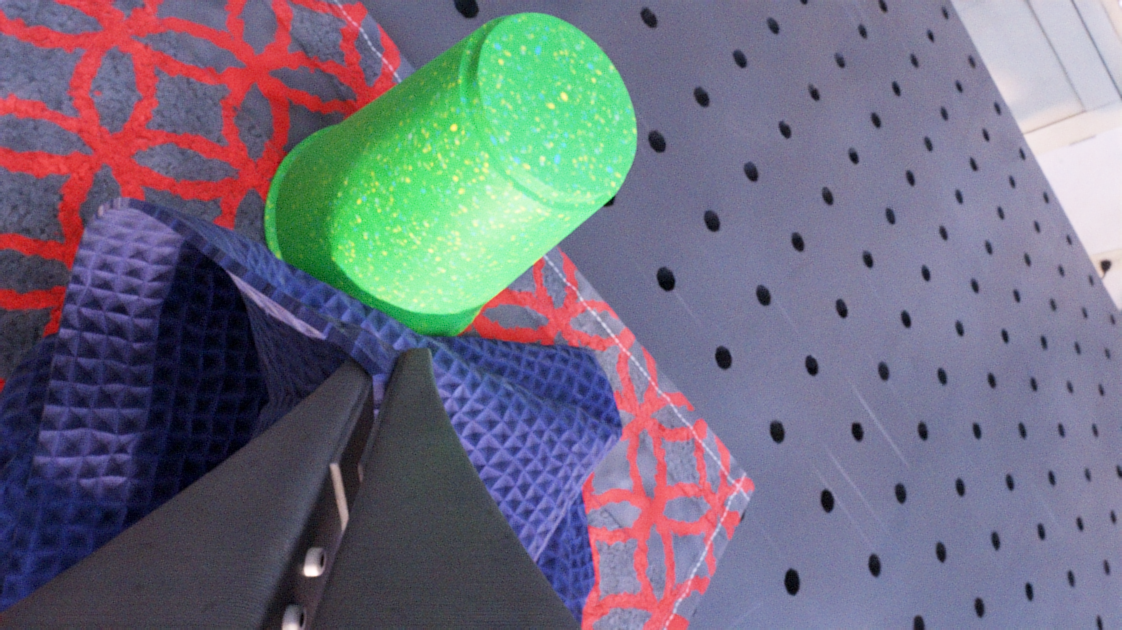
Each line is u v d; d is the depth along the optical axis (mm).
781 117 419
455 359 212
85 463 162
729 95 393
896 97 515
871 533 382
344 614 68
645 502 289
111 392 167
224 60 227
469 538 77
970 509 449
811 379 380
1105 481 589
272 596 72
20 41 194
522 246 178
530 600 70
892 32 535
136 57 211
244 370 191
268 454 90
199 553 75
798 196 411
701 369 332
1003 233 576
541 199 160
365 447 93
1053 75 1483
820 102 450
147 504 172
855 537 373
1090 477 573
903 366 439
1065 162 1914
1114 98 1444
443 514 81
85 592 70
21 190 187
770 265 381
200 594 70
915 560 401
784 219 398
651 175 341
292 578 77
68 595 70
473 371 214
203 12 226
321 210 199
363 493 84
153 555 75
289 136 234
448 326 232
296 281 195
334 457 91
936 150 535
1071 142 1539
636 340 306
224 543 77
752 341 358
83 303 165
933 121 544
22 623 67
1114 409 637
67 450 160
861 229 445
